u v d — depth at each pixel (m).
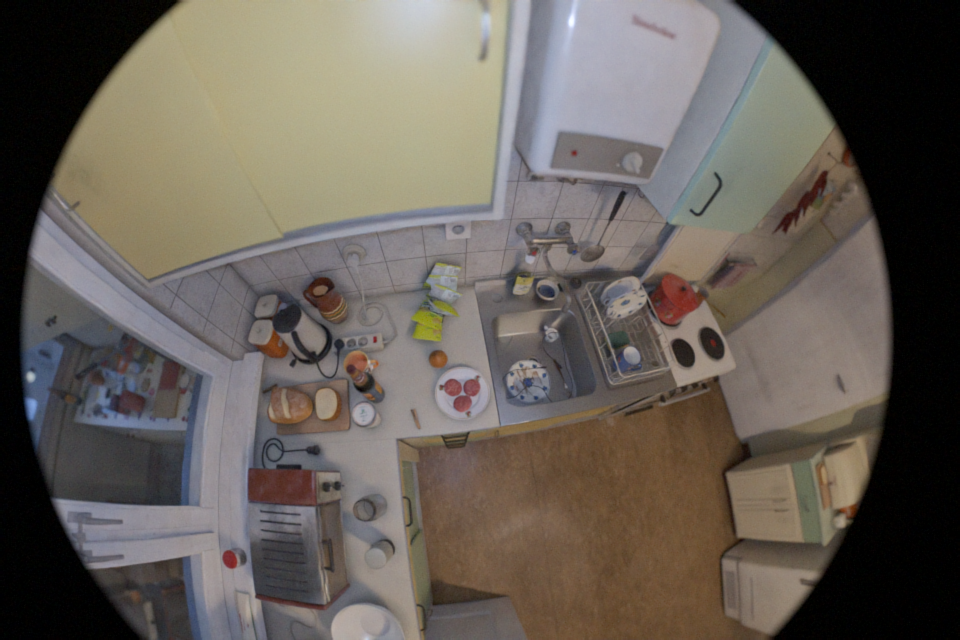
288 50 0.202
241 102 0.239
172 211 0.329
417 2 0.184
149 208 0.302
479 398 0.941
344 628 0.550
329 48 0.216
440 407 0.918
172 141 0.231
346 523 0.754
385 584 0.665
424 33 0.222
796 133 0.240
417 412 0.932
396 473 0.837
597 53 0.260
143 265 0.400
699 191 0.429
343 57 0.231
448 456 1.639
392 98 0.296
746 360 1.512
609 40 0.238
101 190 0.221
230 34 0.155
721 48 0.212
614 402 0.937
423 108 0.317
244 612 0.461
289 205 0.419
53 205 0.170
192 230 0.380
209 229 0.393
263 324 0.919
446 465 1.614
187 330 0.649
